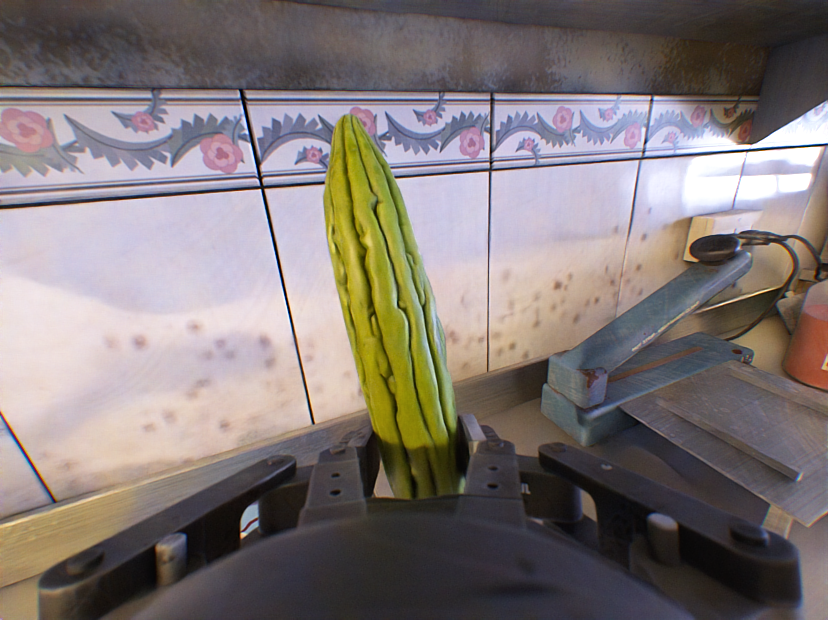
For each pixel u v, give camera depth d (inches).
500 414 20.25
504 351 19.84
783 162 24.38
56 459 12.89
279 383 15.28
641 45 16.92
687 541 2.61
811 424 14.73
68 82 9.99
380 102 13.17
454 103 14.24
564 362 17.22
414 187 14.83
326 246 14.20
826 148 25.86
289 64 11.83
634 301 22.89
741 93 20.59
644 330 17.12
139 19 10.13
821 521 13.24
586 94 16.51
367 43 12.51
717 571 2.43
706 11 14.32
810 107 19.26
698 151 20.57
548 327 20.59
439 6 12.18
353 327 5.11
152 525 2.97
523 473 4.12
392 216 4.90
